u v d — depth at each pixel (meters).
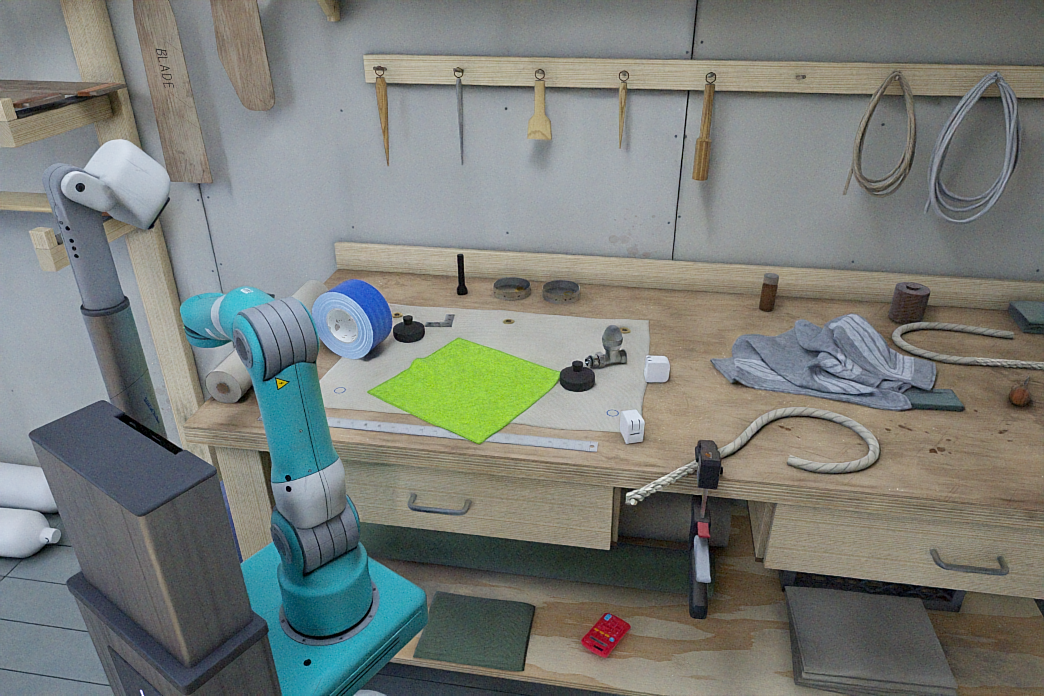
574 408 1.368
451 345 1.579
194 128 1.794
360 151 1.819
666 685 1.581
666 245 1.804
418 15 1.648
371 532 1.868
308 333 0.908
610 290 1.830
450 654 1.642
